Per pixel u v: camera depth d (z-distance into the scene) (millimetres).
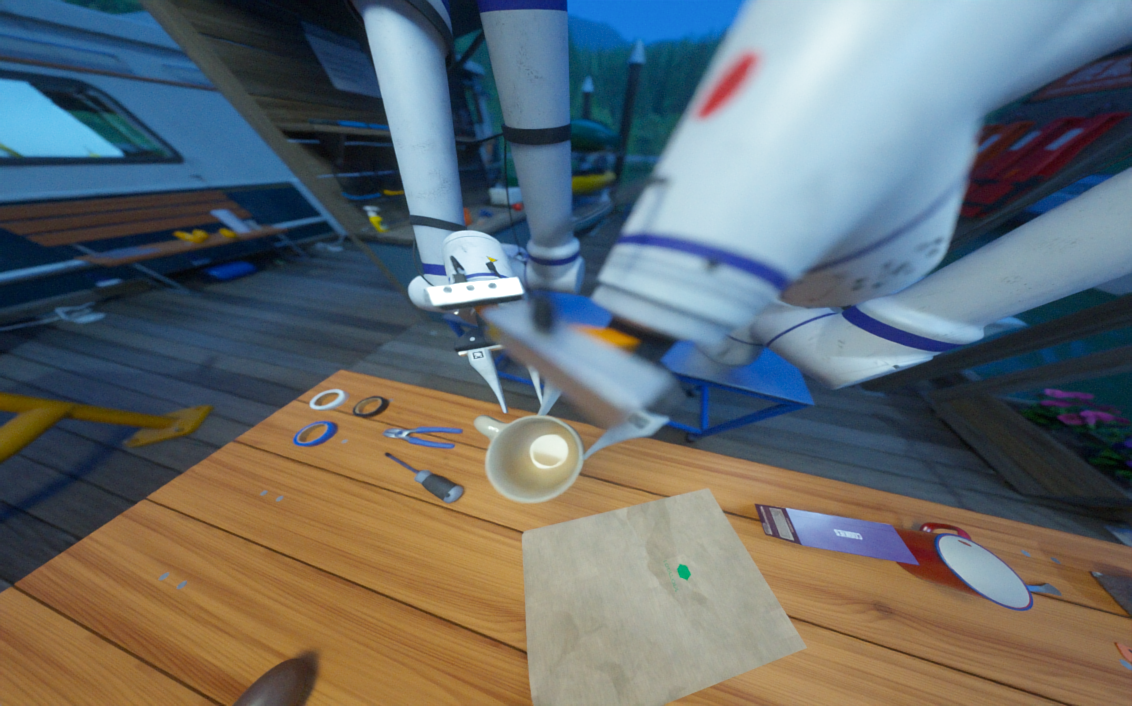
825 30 60
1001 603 277
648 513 394
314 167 1015
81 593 310
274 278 2482
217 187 2549
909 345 354
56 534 842
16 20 1617
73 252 1990
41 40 1677
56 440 1102
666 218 92
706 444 1167
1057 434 1014
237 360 1535
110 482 973
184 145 2307
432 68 279
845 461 1118
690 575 337
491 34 279
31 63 1683
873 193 77
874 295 169
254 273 2545
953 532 385
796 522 337
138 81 2031
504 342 103
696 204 84
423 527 373
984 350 1042
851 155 67
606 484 428
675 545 362
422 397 567
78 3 38611
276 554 345
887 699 263
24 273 1839
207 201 2517
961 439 1223
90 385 1351
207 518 375
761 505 394
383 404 530
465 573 333
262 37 802
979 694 267
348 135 1090
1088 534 919
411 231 1262
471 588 322
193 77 2250
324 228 3505
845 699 263
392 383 598
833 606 317
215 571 329
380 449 467
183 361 1516
